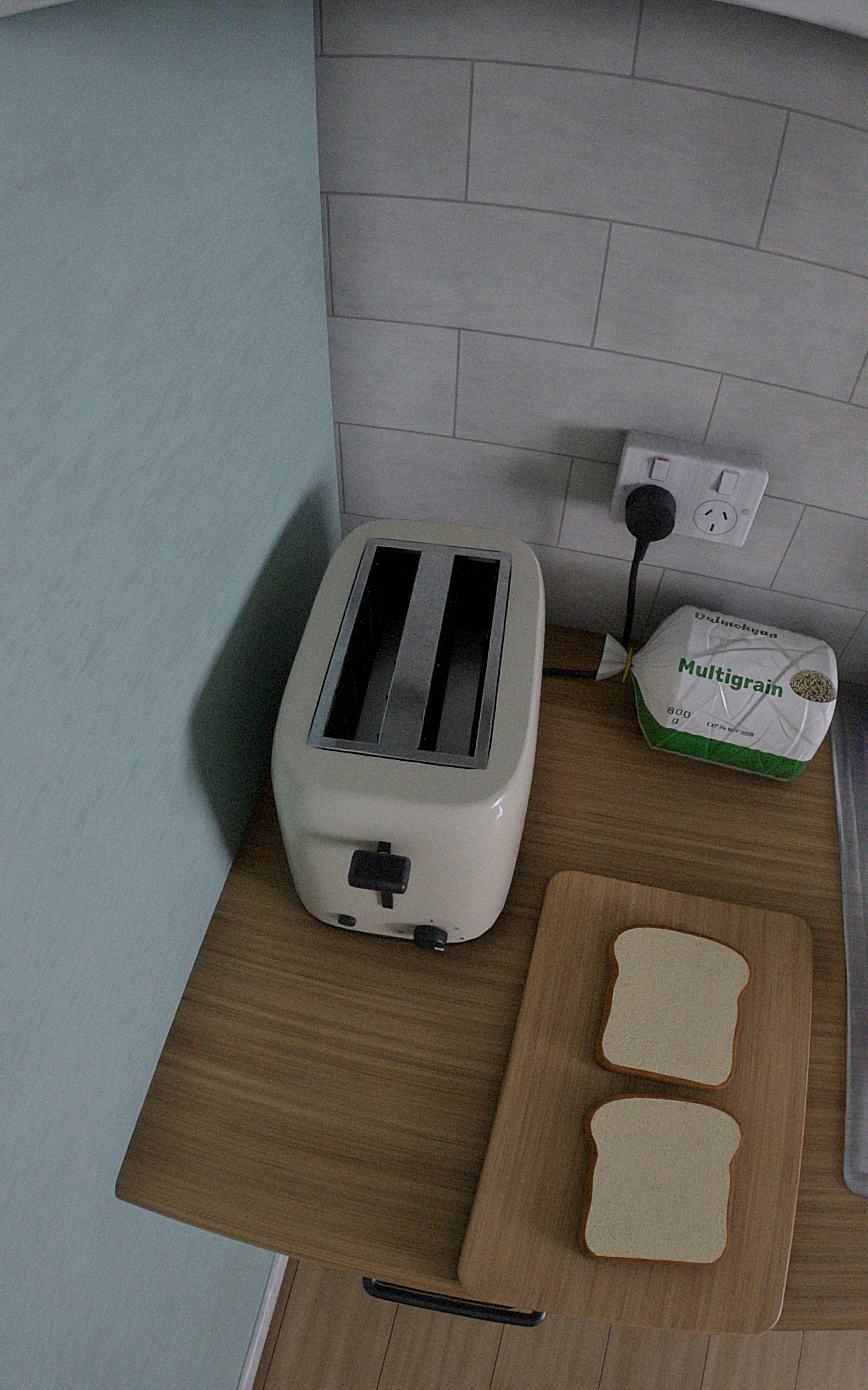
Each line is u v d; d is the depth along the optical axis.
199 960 0.549
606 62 0.376
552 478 0.637
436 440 0.633
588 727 0.694
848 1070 0.498
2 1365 0.294
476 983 0.547
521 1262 0.412
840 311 0.463
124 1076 0.446
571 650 0.751
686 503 0.590
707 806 0.645
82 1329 0.395
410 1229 0.437
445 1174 0.461
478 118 0.422
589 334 0.529
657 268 0.477
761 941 0.551
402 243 0.503
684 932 0.544
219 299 0.388
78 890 0.367
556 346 0.543
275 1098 0.489
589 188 0.444
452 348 0.563
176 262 0.334
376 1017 0.529
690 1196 0.426
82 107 0.230
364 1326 1.030
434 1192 0.453
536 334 0.539
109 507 0.335
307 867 0.489
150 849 0.447
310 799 0.432
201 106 0.307
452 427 0.619
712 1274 0.402
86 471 0.310
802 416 0.534
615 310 0.509
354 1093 0.494
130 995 0.443
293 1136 0.473
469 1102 0.492
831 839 0.625
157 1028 0.492
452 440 0.629
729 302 0.482
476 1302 0.566
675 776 0.663
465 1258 0.413
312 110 0.428
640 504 0.574
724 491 0.568
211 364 0.400
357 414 0.628
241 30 0.313
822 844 0.622
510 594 0.524
